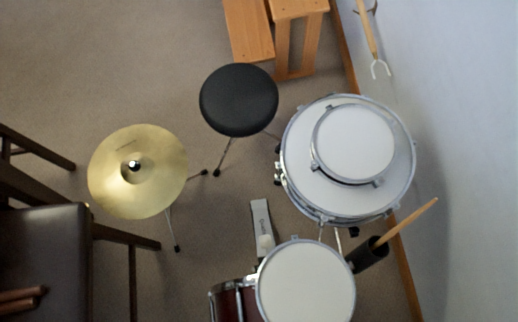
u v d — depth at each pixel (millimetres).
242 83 1491
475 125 976
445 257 1248
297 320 1024
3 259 1035
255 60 1742
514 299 924
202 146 1882
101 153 1394
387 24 1415
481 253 1037
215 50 2058
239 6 1839
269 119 1462
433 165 1231
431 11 1099
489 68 887
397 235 1621
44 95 2016
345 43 1935
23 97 2018
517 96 810
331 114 1087
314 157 1052
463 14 952
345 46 1931
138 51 2077
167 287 1676
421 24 1168
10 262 1032
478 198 1012
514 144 843
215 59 2040
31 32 2150
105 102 1986
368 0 1564
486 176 963
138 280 1691
